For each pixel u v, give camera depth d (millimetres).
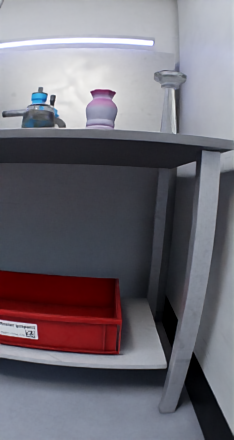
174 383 706
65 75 1217
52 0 1217
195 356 848
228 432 464
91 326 781
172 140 582
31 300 1156
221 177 778
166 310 1396
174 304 1219
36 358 734
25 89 1220
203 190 635
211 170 630
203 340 788
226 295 678
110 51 1204
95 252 1423
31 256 1418
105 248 1422
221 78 738
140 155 845
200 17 854
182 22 1158
